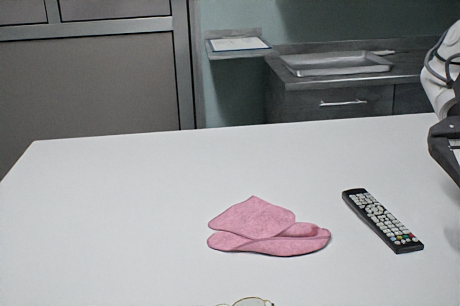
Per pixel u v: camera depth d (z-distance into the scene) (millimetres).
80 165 1176
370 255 757
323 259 753
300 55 1955
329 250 776
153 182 1059
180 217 905
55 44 2128
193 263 762
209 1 1967
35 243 845
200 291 696
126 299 688
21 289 724
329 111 1696
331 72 1696
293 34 2030
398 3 2002
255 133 1326
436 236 797
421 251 759
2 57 2138
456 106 747
